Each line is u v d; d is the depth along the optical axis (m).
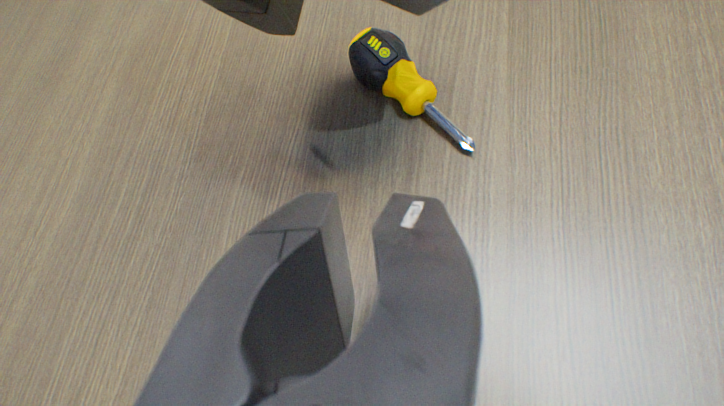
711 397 0.201
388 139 0.290
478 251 0.248
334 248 0.156
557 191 0.253
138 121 0.342
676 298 0.219
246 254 0.127
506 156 0.268
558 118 0.271
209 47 0.359
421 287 0.110
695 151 0.246
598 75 0.277
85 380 0.266
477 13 0.316
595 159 0.256
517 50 0.296
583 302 0.227
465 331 0.098
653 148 0.251
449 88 0.296
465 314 0.102
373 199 0.275
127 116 0.347
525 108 0.278
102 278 0.292
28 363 0.279
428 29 0.319
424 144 0.283
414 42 0.317
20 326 0.291
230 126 0.322
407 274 0.114
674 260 0.226
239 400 0.092
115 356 0.268
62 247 0.309
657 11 0.286
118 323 0.277
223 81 0.341
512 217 0.252
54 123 0.361
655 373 0.209
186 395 0.094
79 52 0.390
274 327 0.125
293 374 0.141
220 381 0.095
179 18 0.381
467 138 0.266
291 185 0.291
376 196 0.275
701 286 0.219
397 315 0.103
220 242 0.285
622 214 0.240
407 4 0.169
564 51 0.289
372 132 0.294
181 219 0.298
